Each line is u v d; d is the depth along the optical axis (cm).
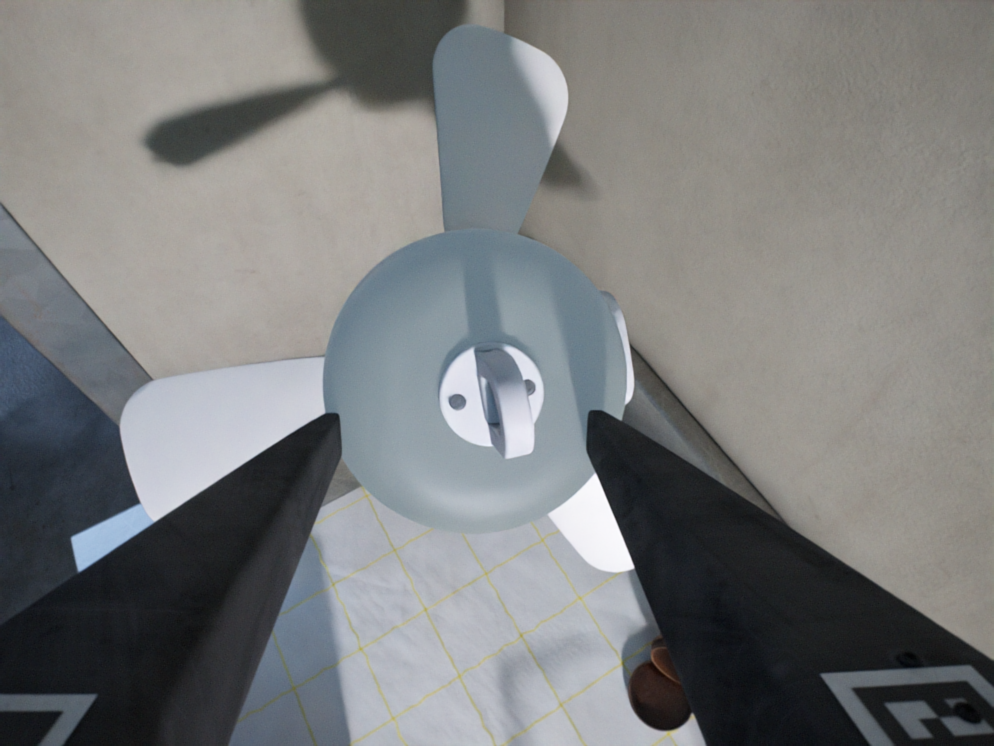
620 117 38.0
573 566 47.4
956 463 27.6
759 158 30.0
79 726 6.0
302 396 25.4
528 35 42.8
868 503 33.7
